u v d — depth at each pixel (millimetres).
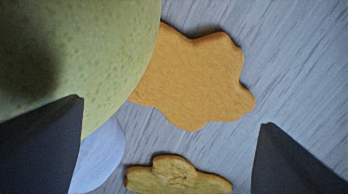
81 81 97
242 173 225
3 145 58
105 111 112
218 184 228
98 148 178
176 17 163
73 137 86
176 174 228
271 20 156
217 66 169
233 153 215
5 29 84
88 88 100
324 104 180
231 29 162
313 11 151
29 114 72
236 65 167
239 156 216
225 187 229
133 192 259
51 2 88
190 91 181
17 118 69
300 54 165
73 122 84
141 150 227
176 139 215
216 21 161
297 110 186
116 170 245
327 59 164
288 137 80
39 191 70
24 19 85
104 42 98
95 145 176
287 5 151
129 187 245
